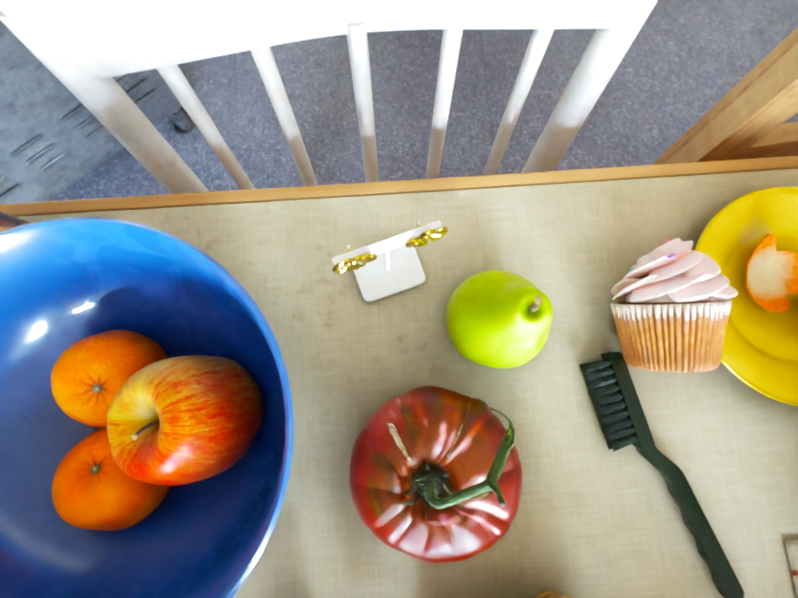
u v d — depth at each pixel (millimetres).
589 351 320
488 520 246
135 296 290
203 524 272
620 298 327
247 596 291
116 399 236
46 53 253
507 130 396
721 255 323
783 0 1221
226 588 205
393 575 294
